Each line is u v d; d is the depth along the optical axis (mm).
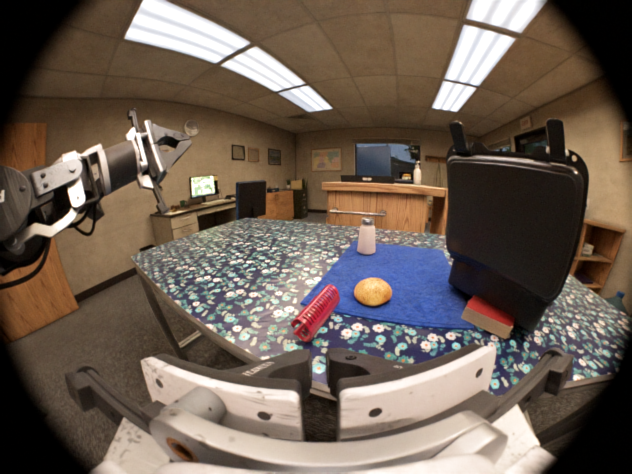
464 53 803
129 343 746
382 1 528
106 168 103
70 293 642
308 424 552
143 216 1867
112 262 1402
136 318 1030
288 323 299
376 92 2379
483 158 193
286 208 4423
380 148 1370
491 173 184
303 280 444
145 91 1215
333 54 1440
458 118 2633
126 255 1624
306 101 2881
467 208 245
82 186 77
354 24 888
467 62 920
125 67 595
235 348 247
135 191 1693
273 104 2929
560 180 73
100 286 1174
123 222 1566
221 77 1657
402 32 866
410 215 964
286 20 838
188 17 467
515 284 175
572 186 57
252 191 1977
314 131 5115
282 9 685
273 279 448
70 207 66
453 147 256
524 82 621
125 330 844
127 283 1509
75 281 800
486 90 1257
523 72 507
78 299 797
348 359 72
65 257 688
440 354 198
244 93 2293
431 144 3990
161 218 1799
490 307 223
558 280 86
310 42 1212
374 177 1066
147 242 1954
